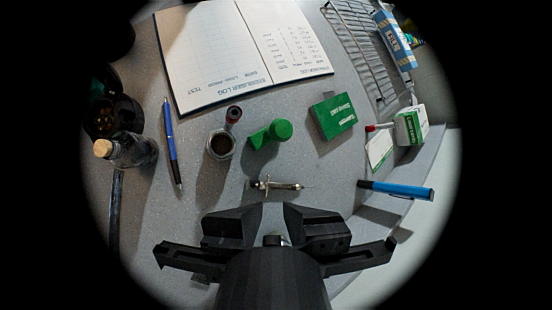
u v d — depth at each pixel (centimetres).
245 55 22.3
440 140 33.0
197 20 19.6
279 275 5.1
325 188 27.3
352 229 25.7
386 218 23.2
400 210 22.8
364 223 25.4
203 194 20.2
